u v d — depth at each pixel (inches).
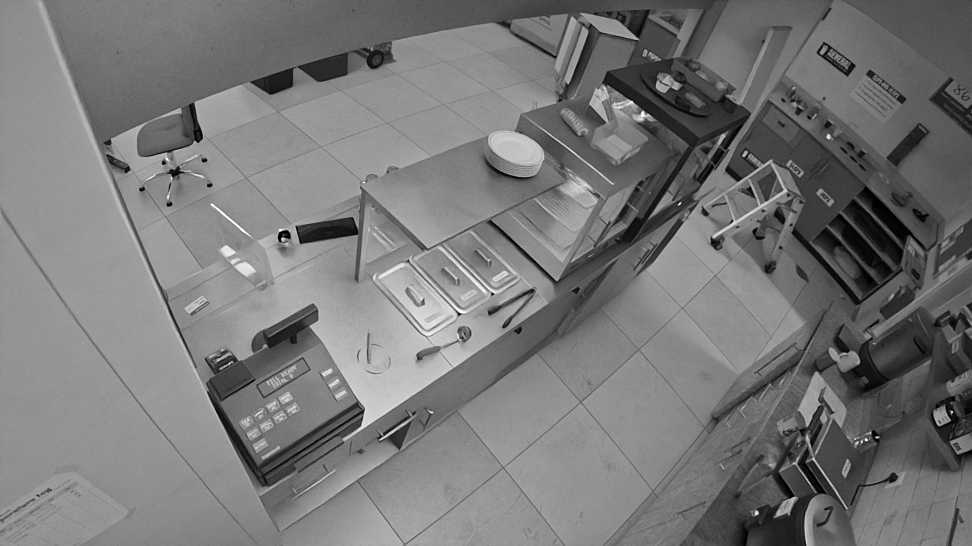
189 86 33.23
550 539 88.32
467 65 160.53
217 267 71.88
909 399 56.71
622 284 100.00
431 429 97.47
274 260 72.44
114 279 18.85
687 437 97.24
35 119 11.54
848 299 120.50
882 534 43.15
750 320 112.63
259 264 72.10
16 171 12.45
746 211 134.24
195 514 47.31
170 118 113.71
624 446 96.25
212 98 146.82
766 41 49.21
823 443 49.92
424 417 81.76
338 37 36.28
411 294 67.30
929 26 31.93
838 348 66.62
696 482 72.43
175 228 119.70
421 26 39.85
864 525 48.38
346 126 138.83
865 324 101.33
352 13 34.36
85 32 23.81
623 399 100.94
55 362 20.19
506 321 64.28
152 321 22.42
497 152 52.23
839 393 62.36
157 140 109.51
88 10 22.46
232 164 130.55
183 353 26.01
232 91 148.59
